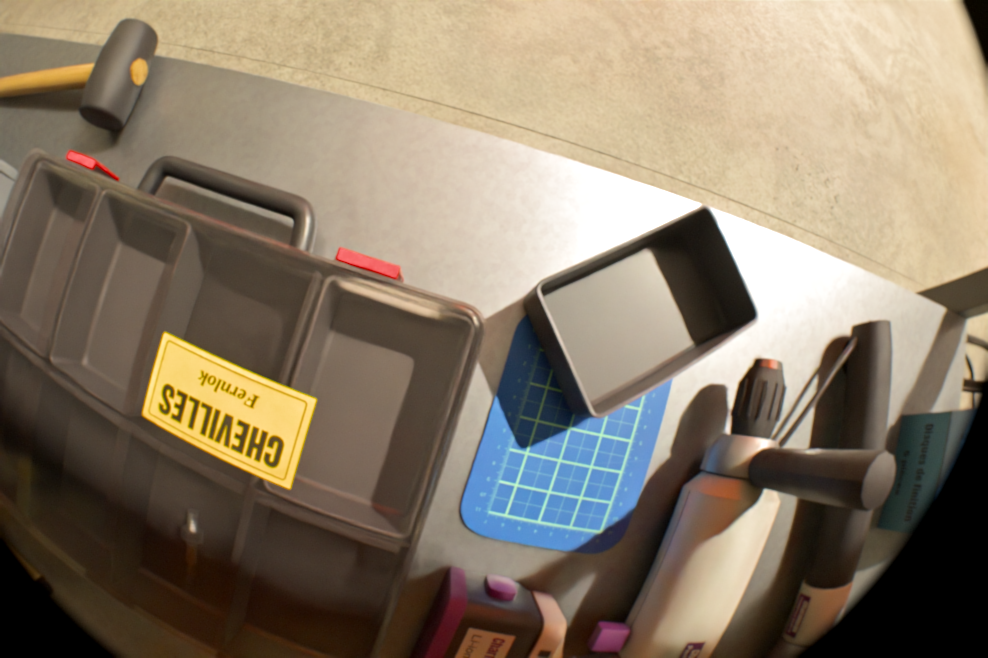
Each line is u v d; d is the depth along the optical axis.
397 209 0.387
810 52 0.708
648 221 0.393
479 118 0.626
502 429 0.340
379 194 0.390
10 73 0.421
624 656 0.238
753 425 0.291
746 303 0.331
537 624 0.236
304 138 0.402
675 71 0.666
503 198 0.393
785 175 0.627
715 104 0.653
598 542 0.314
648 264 0.378
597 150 0.620
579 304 0.366
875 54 0.735
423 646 0.244
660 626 0.234
